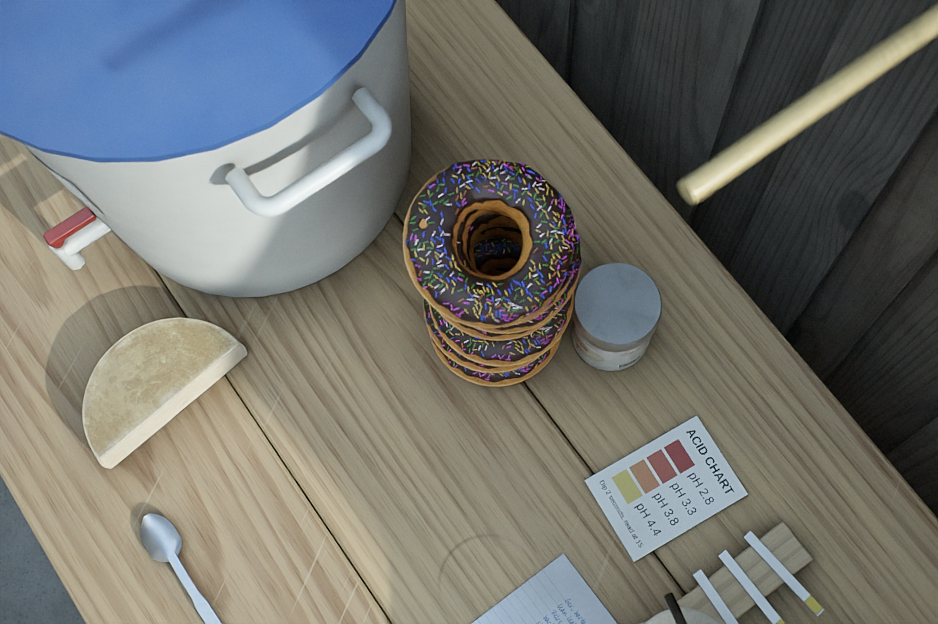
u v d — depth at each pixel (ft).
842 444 2.925
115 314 3.121
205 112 2.164
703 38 2.977
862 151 2.598
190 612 2.852
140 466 2.979
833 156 2.719
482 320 2.315
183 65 2.197
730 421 2.957
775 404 2.966
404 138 2.965
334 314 3.096
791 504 2.880
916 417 3.239
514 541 2.878
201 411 3.022
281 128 2.266
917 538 2.839
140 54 2.209
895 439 3.444
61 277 3.164
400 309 3.093
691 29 3.003
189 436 3.001
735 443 2.937
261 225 2.633
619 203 3.170
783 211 3.108
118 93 2.184
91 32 2.230
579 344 2.941
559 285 2.359
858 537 2.847
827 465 2.909
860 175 2.665
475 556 2.870
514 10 4.017
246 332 3.089
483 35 3.363
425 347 3.055
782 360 3.004
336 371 3.043
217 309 3.114
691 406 2.974
